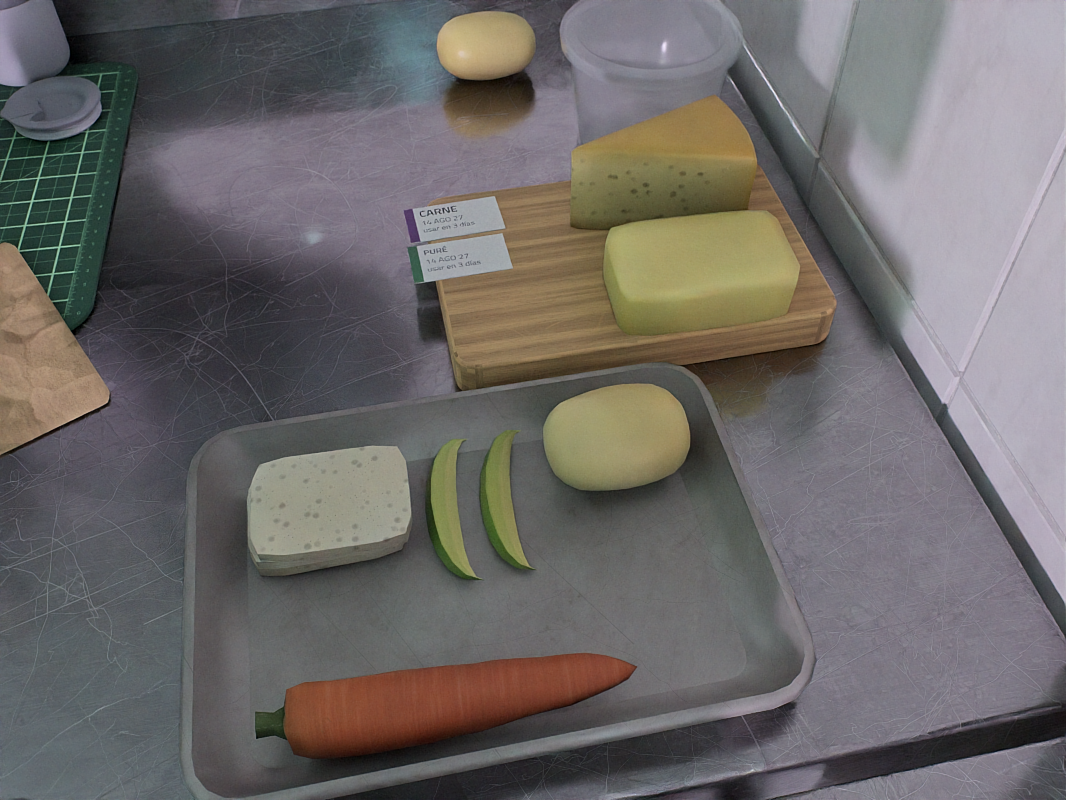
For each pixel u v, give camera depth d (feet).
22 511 1.704
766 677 1.473
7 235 2.153
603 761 1.419
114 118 2.433
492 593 1.589
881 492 1.715
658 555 1.632
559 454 1.619
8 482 1.744
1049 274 1.503
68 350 1.931
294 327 1.983
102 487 1.735
